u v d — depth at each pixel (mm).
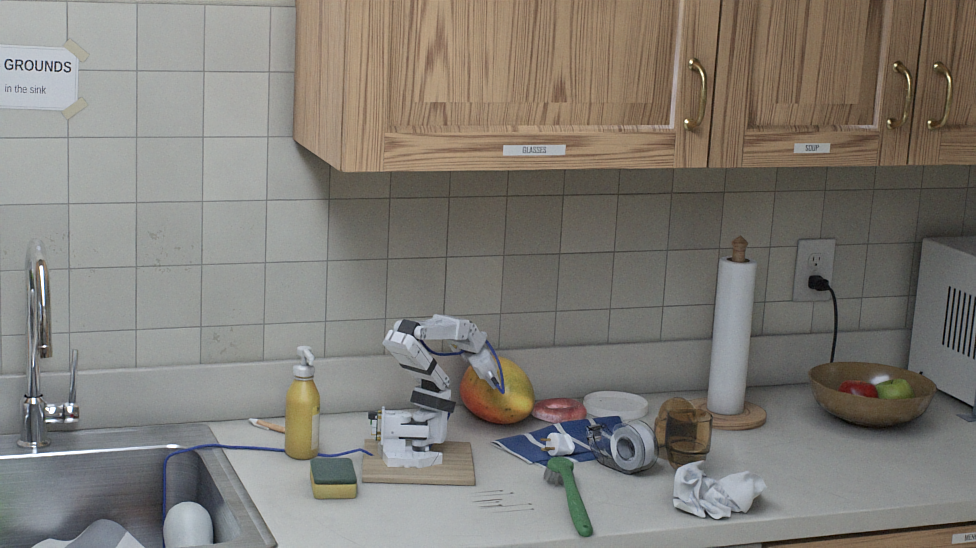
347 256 2822
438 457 2614
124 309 2710
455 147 2499
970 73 2789
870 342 3224
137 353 2735
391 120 2462
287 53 2704
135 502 2661
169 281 2725
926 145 2791
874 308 3223
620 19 2544
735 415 2932
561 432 2817
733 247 2892
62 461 2609
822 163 2729
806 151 2711
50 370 2691
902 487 2655
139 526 2670
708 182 3031
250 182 2733
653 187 2994
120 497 2651
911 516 2583
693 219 3038
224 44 2665
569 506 2450
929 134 2788
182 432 2728
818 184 3113
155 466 2662
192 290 2742
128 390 2732
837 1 2668
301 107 2676
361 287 2844
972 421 3009
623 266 3010
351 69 2414
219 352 2783
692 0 2578
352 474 2495
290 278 2796
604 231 2980
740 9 2610
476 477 2600
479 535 2370
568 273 2975
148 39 2621
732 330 2894
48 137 2603
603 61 2551
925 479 2697
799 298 3151
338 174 2782
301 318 2820
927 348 3185
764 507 2536
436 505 2475
